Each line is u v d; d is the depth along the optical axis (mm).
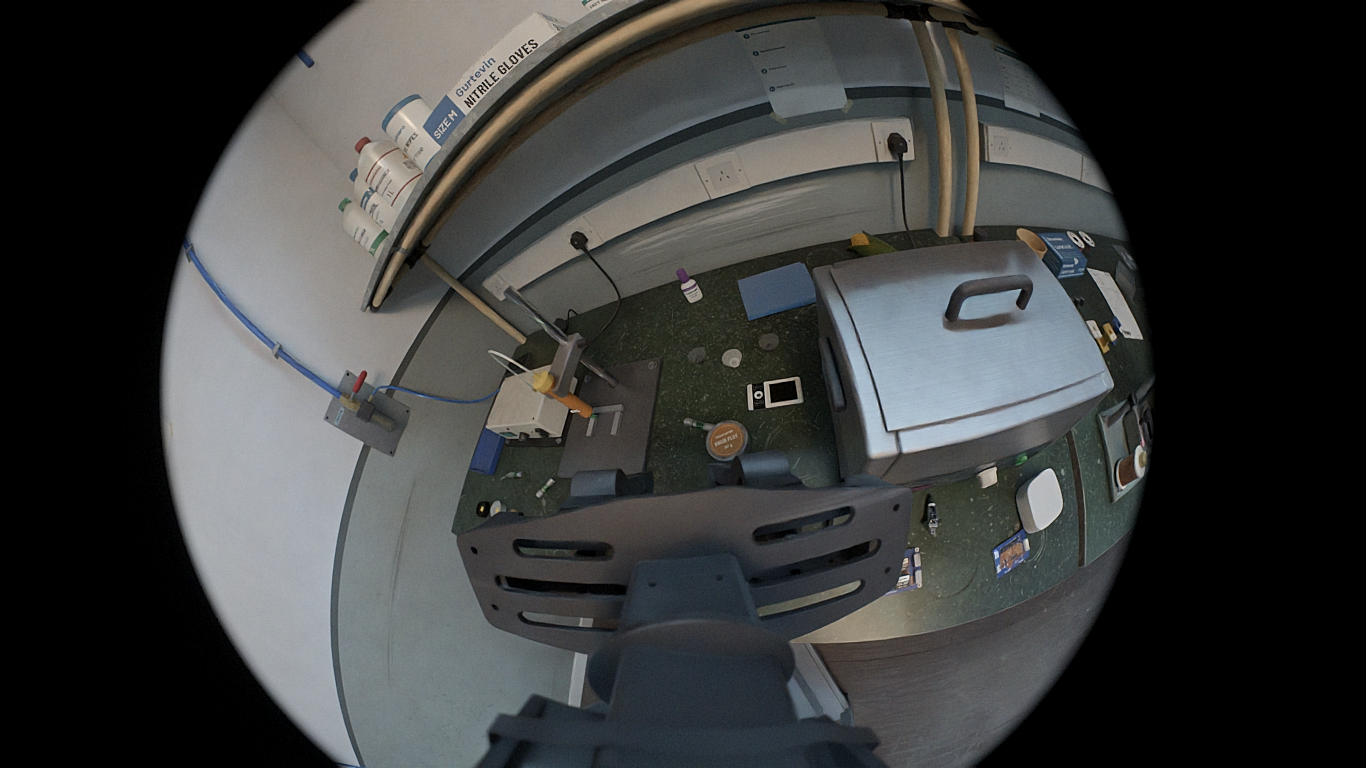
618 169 493
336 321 450
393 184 291
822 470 335
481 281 812
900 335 171
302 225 295
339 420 449
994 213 292
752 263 601
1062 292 74
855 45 161
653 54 240
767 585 69
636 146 445
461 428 790
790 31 183
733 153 404
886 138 282
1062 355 72
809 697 435
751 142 384
